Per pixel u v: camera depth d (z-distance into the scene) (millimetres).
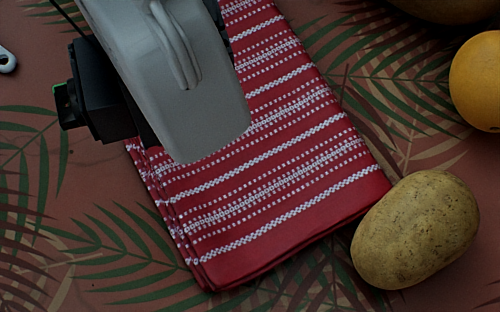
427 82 666
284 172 609
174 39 252
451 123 652
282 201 600
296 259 595
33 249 579
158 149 601
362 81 660
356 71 663
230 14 658
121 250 585
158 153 599
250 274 567
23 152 608
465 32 690
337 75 660
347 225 609
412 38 682
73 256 580
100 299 569
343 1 690
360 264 557
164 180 589
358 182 602
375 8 690
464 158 641
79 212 594
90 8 278
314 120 627
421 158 637
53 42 649
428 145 642
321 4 686
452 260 561
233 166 609
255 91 635
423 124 649
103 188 603
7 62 638
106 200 599
